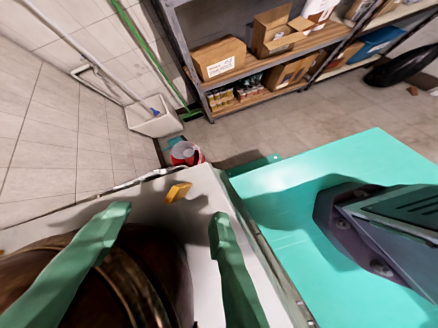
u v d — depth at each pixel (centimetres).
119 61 71.0
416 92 96.5
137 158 83.9
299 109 112.3
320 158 29.4
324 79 110.0
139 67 77.6
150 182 22.7
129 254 8.9
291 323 13.1
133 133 96.3
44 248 8.5
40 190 35.7
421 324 18.1
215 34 73.6
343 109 104.2
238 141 112.1
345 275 21.4
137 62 74.5
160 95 100.0
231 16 67.5
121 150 74.3
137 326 6.1
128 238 10.7
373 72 100.7
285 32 68.9
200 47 66.7
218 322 14.1
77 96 66.4
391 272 17.0
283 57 70.0
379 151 27.6
